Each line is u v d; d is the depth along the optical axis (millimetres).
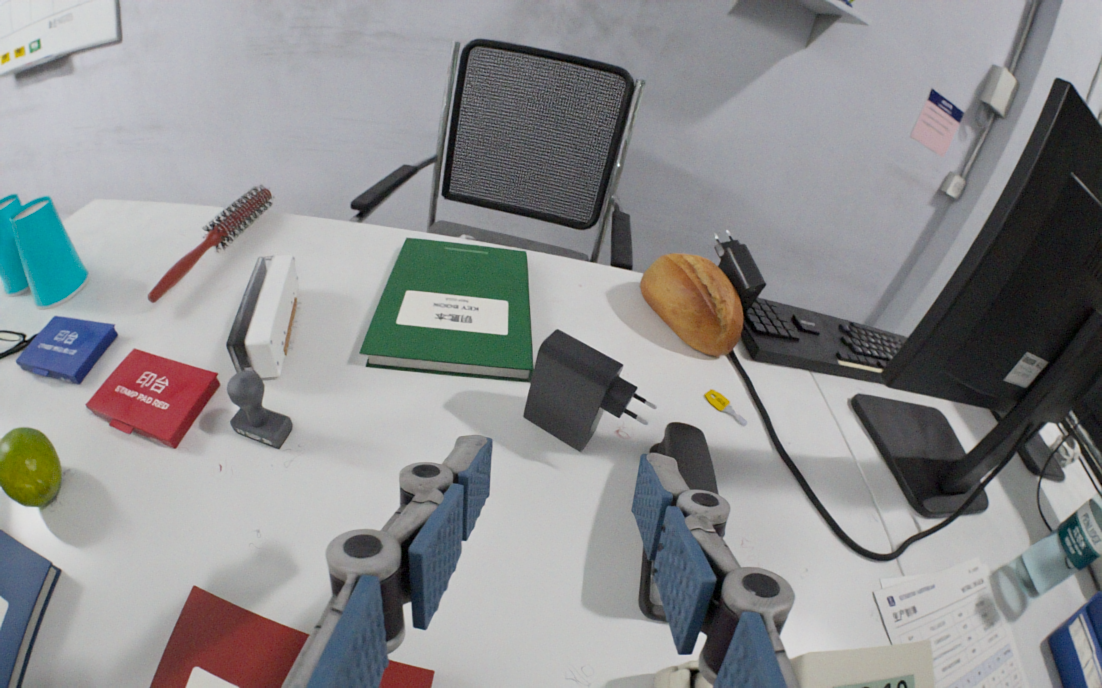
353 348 369
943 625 246
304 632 194
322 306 402
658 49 1046
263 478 257
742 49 1020
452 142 1039
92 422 235
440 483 113
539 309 471
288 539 232
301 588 212
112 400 242
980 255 212
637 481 152
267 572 212
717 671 74
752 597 73
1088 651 189
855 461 392
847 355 504
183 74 1008
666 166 1284
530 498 298
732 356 473
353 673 53
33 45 711
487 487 154
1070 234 173
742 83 1088
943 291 246
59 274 295
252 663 159
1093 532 201
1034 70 743
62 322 275
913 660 172
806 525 319
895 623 250
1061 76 696
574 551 273
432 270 456
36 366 230
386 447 303
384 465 291
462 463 127
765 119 1153
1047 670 192
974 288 226
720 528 110
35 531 156
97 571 164
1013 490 398
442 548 94
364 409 323
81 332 275
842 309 1616
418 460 301
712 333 443
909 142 1121
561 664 215
